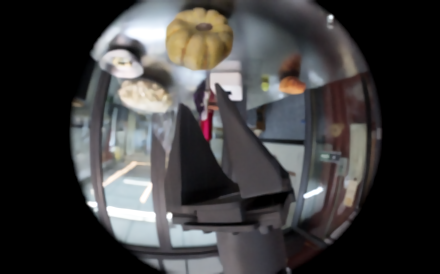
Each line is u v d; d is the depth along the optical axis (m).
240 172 0.066
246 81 0.404
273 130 2.976
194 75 0.377
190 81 0.424
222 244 0.078
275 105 2.955
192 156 0.101
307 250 1.075
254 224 0.055
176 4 0.126
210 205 0.067
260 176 0.060
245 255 0.066
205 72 0.356
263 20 0.155
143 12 0.127
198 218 0.069
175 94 0.572
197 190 0.095
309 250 1.048
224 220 0.062
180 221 0.081
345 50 0.164
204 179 0.105
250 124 1.470
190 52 0.132
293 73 0.310
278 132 2.804
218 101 0.087
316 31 0.149
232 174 0.995
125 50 0.215
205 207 0.068
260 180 0.060
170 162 0.092
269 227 0.058
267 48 0.227
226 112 0.081
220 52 0.143
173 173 0.087
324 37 0.155
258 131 3.356
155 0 0.111
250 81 0.401
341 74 0.250
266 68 0.308
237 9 0.139
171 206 0.080
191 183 0.091
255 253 0.066
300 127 2.214
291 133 2.426
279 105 2.819
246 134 0.071
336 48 0.170
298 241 1.118
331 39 0.153
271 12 0.136
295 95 2.357
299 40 0.183
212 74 0.358
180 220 0.081
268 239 0.072
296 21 0.142
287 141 2.514
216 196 0.113
